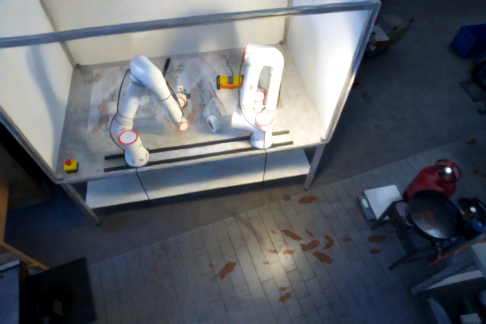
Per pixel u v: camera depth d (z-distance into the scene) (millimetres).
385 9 4488
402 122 3249
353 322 2183
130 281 2326
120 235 2526
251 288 2308
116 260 2412
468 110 3364
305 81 2487
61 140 2176
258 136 2055
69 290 1528
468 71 3738
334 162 2954
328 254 2457
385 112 3327
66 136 2196
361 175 2875
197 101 2403
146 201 2701
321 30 2061
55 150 2071
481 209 2238
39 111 1925
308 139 2205
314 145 2242
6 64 1631
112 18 2363
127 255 2435
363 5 1398
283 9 1364
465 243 2307
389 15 4400
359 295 2287
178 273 2363
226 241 2507
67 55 2497
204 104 2385
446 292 2080
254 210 2662
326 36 2003
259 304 2247
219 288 2305
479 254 1594
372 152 3025
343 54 1821
